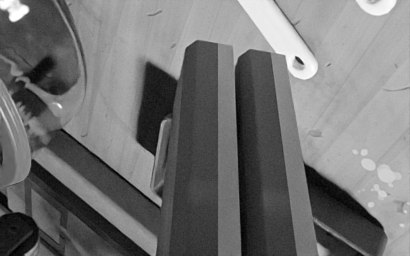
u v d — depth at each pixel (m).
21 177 0.432
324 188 0.373
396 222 0.352
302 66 0.316
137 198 0.526
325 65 0.311
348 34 0.290
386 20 0.272
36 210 0.616
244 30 0.331
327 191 0.373
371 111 0.311
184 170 0.082
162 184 0.461
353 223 0.357
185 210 0.076
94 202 0.535
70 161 0.531
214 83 0.098
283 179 0.083
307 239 0.076
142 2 0.369
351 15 0.282
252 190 0.082
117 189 0.526
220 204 0.077
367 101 0.308
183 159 0.084
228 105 0.094
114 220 0.533
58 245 0.640
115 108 0.469
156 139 0.460
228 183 0.081
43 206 0.595
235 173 0.082
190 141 0.086
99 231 0.539
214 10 0.335
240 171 0.089
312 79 0.322
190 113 0.092
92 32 0.423
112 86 0.451
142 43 0.395
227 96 0.096
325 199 0.365
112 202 0.518
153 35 0.383
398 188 0.334
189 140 0.087
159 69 0.401
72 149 0.538
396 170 0.326
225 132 0.089
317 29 0.299
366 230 0.355
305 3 0.294
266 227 0.076
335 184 0.364
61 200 0.549
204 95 0.095
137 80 0.426
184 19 0.355
